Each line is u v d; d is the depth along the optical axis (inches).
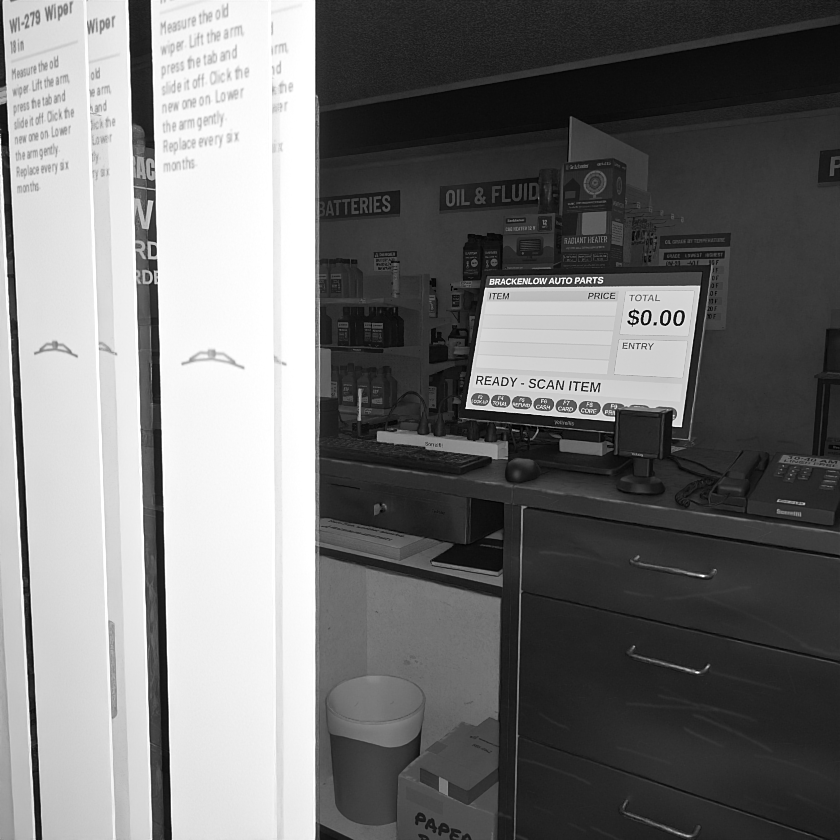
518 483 59.41
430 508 62.96
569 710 58.16
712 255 248.79
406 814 69.14
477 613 76.57
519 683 60.27
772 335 242.09
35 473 13.36
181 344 10.88
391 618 82.57
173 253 10.79
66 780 13.75
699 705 52.72
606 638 55.87
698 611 52.02
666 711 54.04
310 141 10.31
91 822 13.43
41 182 12.47
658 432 55.15
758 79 164.09
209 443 10.76
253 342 10.13
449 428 85.97
